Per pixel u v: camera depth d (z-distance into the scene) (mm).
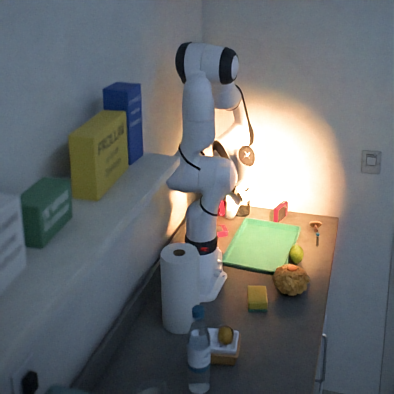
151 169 1429
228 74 1790
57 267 1010
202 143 1820
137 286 1898
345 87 2310
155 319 1787
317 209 2473
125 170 1415
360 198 2405
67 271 999
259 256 2128
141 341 1689
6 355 804
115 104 1426
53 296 929
